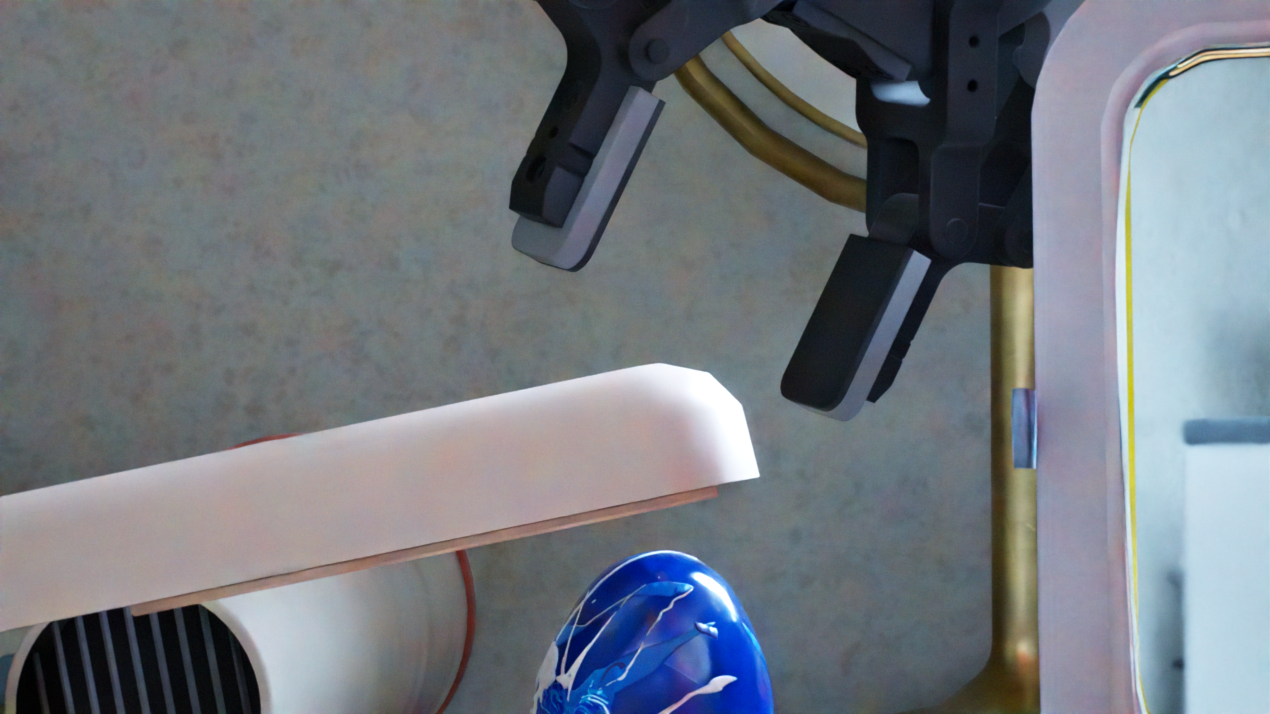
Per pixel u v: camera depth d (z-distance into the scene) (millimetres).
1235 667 527
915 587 924
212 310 941
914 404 926
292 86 943
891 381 705
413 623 767
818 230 930
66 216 946
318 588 714
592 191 660
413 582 775
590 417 523
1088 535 536
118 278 944
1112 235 536
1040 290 540
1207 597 529
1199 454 530
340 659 711
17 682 670
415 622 769
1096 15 539
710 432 526
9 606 521
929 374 926
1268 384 527
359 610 729
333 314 939
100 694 691
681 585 604
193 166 944
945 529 924
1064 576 536
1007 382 820
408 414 532
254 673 688
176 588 521
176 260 943
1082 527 536
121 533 522
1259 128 530
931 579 924
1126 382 534
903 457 926
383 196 940
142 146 945
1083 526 536
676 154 934
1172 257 533
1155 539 532
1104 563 535
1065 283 539
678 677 596
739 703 600
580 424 522
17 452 943
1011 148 727
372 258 939
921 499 925
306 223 941
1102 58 538
